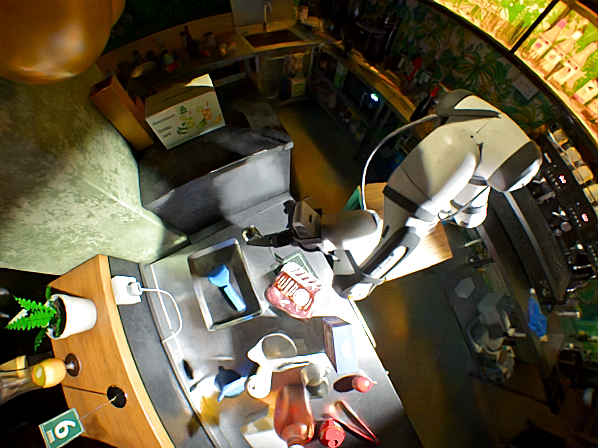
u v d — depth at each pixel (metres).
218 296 0.665
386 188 0.337
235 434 0.495
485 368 1.155
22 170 0.154
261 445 0.488
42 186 0.195
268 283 0.701
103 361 0.341
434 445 1.099
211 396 0.539
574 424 1.004
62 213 0.261
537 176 0.733
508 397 1.238
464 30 0.807
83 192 0.264
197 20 1.184
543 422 1.081
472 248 1.594
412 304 1.570
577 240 0.557
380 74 1.318
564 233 0.661
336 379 0.600
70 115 0.225
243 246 0.737
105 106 0.320
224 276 0.687
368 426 0.535
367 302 1.557
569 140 0.553
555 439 0.737
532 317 0.742
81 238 0.349
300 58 1.478
